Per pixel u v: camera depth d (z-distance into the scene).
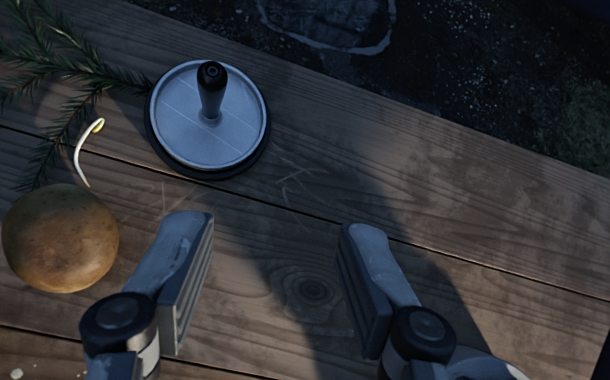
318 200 0.383
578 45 1.590
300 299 0.361
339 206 0.388
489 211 0.432
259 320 0.348
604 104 1.565
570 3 1.577
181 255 0.074
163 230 0.083
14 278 0.307
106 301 0.059
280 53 1.239
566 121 1.496
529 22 1.543
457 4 1.466
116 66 0.344
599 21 1.639
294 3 1.286
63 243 0.261
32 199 0.263
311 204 0.381
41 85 0.338
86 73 0.334
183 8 1.184
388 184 0.406
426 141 0.428
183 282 0.068
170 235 0.081
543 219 0.449
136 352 0.053
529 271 0.431
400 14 1.389
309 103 0.401
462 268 0.410
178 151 0.330
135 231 0.336
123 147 0.346
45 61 0.329
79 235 0.265
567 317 0.432
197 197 0.354
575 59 1.570
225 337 0.338
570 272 0.445
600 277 0.454
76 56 0.350
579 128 1.506
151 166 0.349
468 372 0.339
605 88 1.583
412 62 1.363
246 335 0.343
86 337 0.053
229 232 0.356
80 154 0.336
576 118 1.512
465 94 1.396
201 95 0.273
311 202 0.381
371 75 1.310
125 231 0.334
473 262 0.422
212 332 0.336
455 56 1.417
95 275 0.281
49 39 0.347
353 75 1.293
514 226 0.437
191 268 0.074
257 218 0.365
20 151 0.324
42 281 0.258
